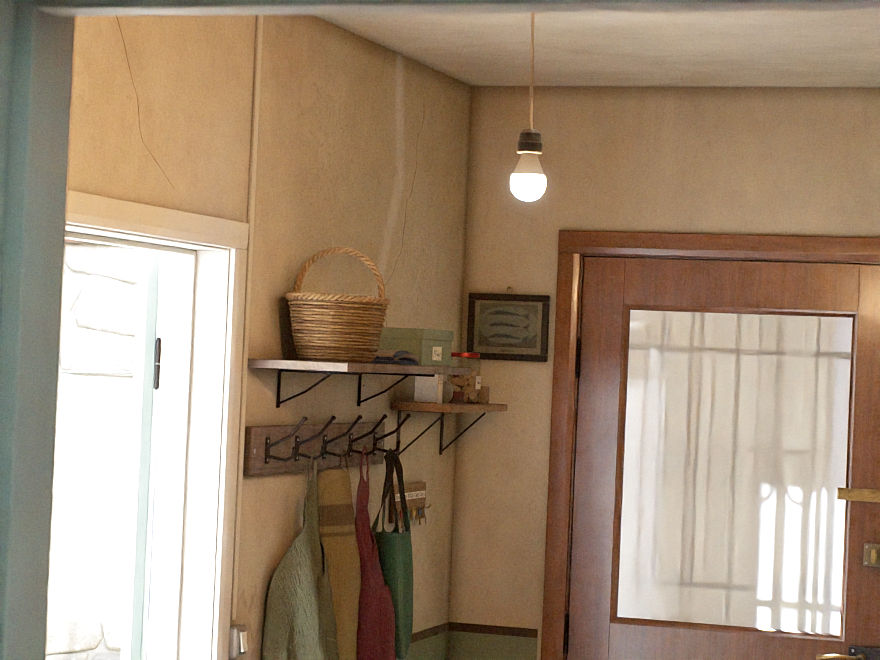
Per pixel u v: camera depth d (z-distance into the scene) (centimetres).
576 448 630.2
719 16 498.0
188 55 456.6
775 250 612.6
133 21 431.9
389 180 577.2
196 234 460.1
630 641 623.9
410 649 607.7
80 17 410.9
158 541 483.5
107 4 129.3
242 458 489.1
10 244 130.8
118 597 554.6
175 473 481.2
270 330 504.0
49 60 132.7
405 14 515.0
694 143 622.0
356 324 497.8
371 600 543.2
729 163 618.8
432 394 584.0
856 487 605.7
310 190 524.3
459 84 630.8
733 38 529.7
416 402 584.8
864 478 605.1
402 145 585.9
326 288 536.7
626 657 624.1
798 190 612.6
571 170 632.7
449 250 627.7
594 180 630.6
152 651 483.2
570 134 633.1
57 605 559.1
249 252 488.6
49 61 132.7
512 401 636.3
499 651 635.4
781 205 614.0
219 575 479.4
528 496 634.1
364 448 549.4
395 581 554.3
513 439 635.9
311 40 521.3
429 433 616.7
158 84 443.6
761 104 616.4
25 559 132.2
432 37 549.6
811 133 611.9
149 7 128.5
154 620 483.3
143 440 484.4
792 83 606.0
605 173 629.6
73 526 559.1
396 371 514.6
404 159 587.9
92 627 676.0
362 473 548.2
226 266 480.3
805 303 611.3
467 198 642.0
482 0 122.2
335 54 536.6
